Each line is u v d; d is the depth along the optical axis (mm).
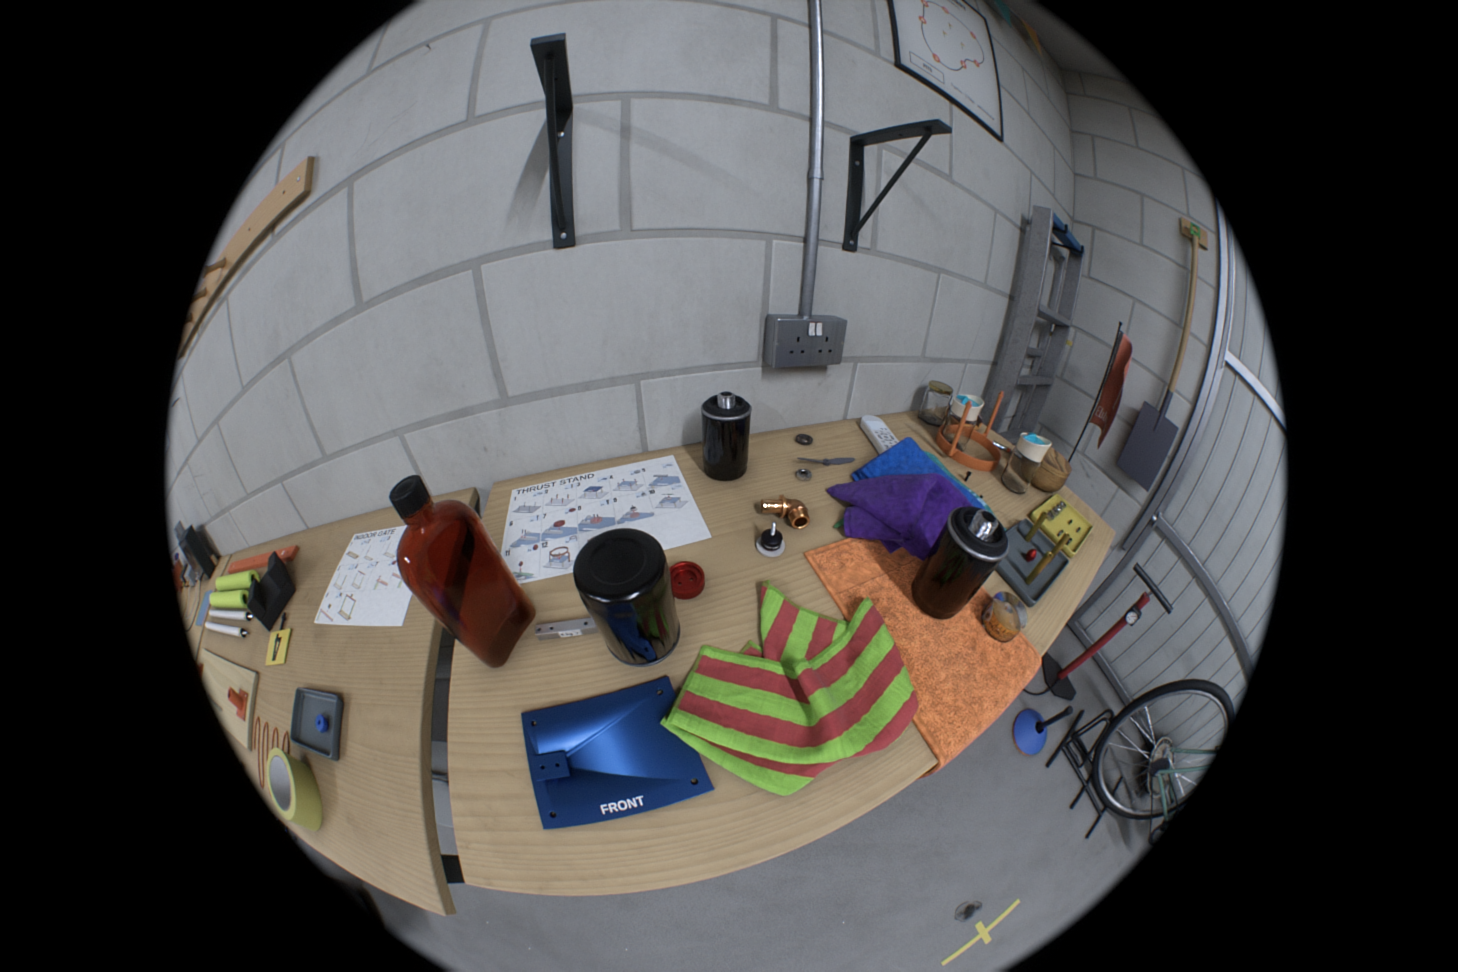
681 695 262
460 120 179
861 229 479
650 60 220
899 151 391
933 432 703
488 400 445
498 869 102
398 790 119
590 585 217
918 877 363
